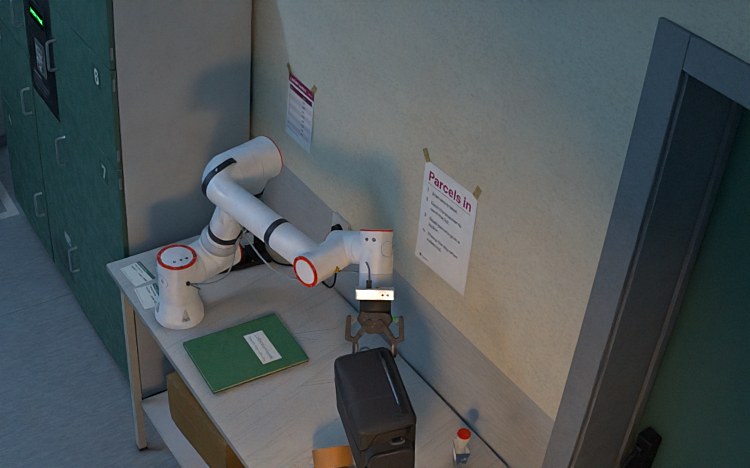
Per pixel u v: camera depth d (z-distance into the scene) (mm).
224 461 3107
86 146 3306
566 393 2258
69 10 3070
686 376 2214
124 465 3533
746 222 1950
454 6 2239
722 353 2100
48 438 3603
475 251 2440
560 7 1953
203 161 3258
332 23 2709
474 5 2179
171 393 3308
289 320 2966
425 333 2749
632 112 1869
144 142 3083
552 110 2062
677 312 2179
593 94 1946
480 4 2160
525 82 2109
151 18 2862
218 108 3179
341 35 2687
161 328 2895
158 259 2812
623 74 1861
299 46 2900
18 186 4490
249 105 3245
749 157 1900
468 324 2555
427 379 2809
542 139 2115
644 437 2331
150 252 3184
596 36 1892
